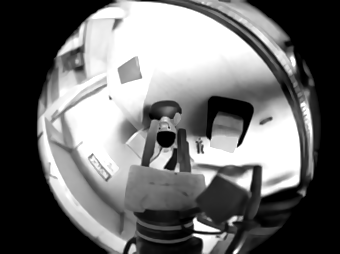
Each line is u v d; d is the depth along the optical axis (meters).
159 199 0.067
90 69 0.456
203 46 0.129
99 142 0.436
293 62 0.199
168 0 0.081
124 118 0.586
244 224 0.085
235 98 0.157
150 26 0.134
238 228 0.091
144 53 0.196
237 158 0.234
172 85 0.219
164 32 0.135
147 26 0.136
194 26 0.107
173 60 0.177
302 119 0.086
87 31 0.161
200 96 0.198
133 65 0.231
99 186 0.329
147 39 0.164
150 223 0.050
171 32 0.133
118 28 0.160
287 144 0.120
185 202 0.074
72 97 0.362
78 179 0.218
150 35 0.153
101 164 0.392
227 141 0.162
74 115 0.380
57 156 0.142
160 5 0.084
